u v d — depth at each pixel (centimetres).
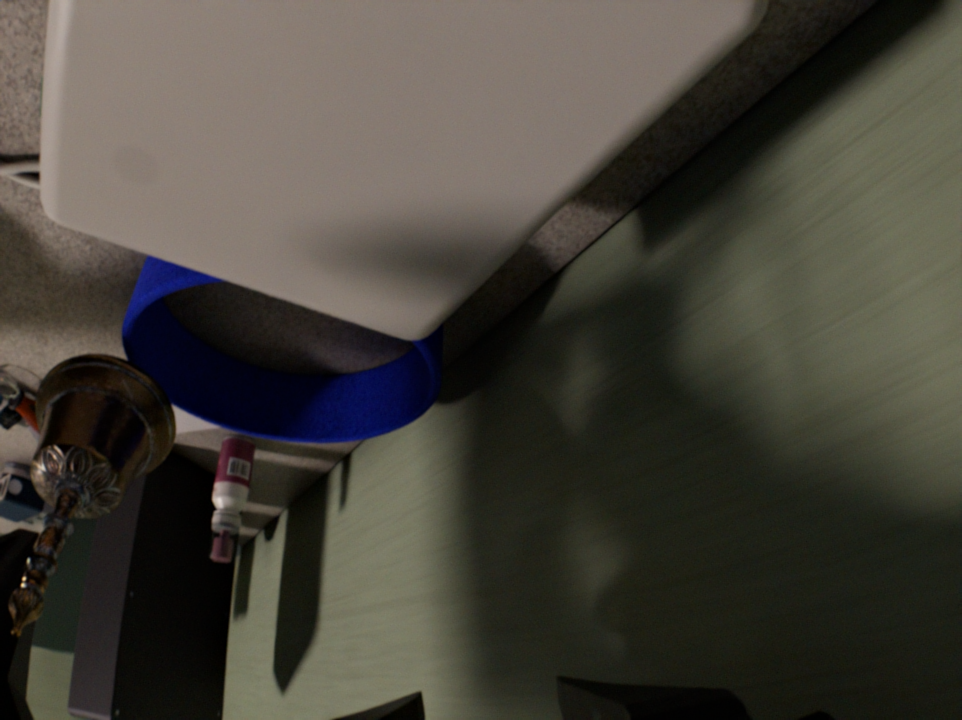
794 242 19.2
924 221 15.0
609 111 12.5
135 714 39.2
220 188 14.0
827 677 13.9
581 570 23.9
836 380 16.6
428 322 19.5
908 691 11.9
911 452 13.9
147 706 40.7
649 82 11.8
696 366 21.8
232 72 11.2
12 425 42.7
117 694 38.1
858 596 14.0
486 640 27.9
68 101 11.2
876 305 15.9
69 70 10.5
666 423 22.3
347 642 42.3
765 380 18.9
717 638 17.4
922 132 15.4
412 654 33.6
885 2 17.2
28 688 80.9
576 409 27.3
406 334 20.0
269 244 16.0
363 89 11.9
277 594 62.4
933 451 13.3
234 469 46.6
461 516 33.3
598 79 11.7
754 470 18.3
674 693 12.6
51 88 10.9
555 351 30.0
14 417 42.6
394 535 40.2
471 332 36.0
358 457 50.5
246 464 47.6
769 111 21.4
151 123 12.1
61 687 84.5
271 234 15.6
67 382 24.4
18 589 16.8
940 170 14.7
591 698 14.7
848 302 16.8
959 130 14.3
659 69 11.5
